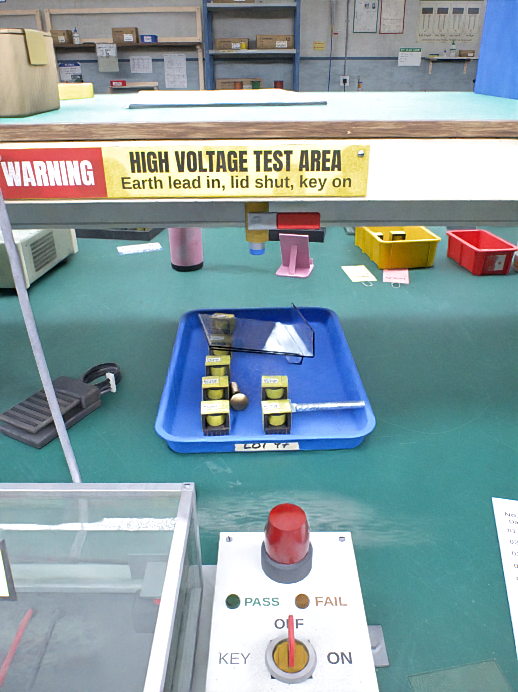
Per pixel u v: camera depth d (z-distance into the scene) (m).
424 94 0.767
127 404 0.698
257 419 0.662
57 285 1.076
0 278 1.021
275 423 0.622
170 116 0.461
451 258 1.207
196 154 0.424
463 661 0.393
